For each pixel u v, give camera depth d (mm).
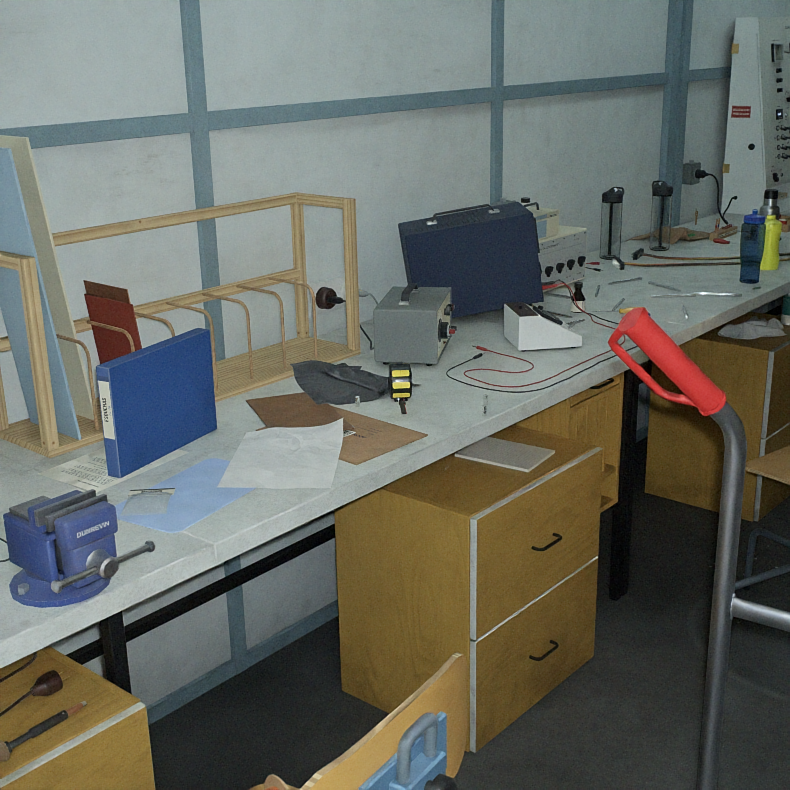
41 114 2284
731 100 4664
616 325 3044
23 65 2232
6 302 2193
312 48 2832
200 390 2234
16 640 1528
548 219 3371
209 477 2049
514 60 3512
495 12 3361
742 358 3783
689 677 2993
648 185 4359
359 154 3045
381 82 3056
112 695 1845
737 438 1500
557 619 2881
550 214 3375
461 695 1383
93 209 2424
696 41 4431
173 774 2643
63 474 2082
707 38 4499
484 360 2747
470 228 2989
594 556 2975
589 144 3959
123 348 2343
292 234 2839
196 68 2539
